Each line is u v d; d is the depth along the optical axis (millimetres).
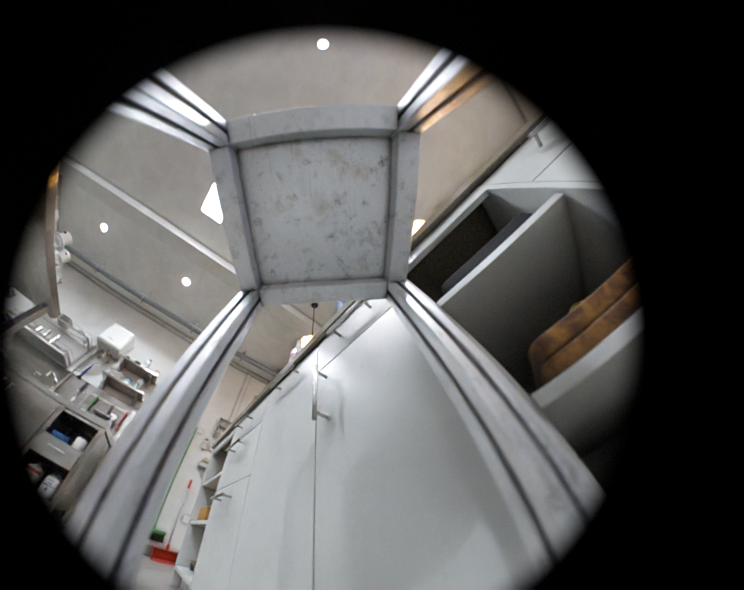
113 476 97
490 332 376
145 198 1765
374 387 360
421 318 242
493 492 139
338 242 355
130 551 76
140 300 2585
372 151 261
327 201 312
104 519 72
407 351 339
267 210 319
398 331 389
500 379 146
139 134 1331
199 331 2795
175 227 1992
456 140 1467
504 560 99
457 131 1410
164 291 2519
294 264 381
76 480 936
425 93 133
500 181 331
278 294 381
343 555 210
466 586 105
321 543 246
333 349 588
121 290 2462
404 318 297
